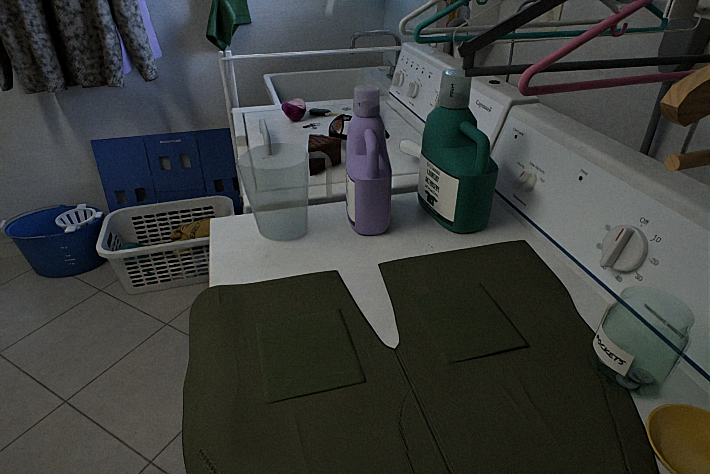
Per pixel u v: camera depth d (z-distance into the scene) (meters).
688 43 0.741
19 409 1.604
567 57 1.071
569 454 0.485
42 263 2.170
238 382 0.564
